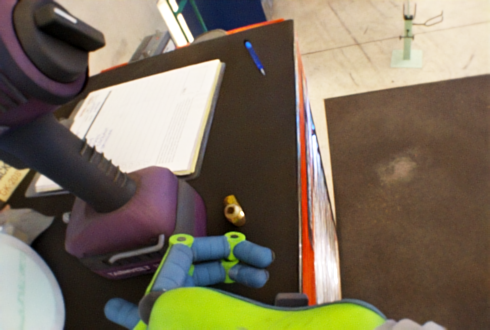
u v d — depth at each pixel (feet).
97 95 1.848
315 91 6.600
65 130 0.666
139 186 0.839
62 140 0.651
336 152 5.445
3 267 0.885
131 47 5.777
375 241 4.290
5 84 0.427
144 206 0.807
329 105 6.196
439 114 5.237
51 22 0.424
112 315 0.616
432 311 3.516
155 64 1.950
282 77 1.448
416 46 6.534
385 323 0.326
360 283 4.010
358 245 4.336
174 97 1.536
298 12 9.009
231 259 0.687
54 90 0.487
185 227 0.887
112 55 5.210
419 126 5.222
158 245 0.789
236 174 1.173
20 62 0.426
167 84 1.638
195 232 0.931
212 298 0.411
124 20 5.619
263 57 1.603
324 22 8.229
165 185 0.880
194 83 1.557
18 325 0.813
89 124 1.660
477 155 4.542
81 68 0.520
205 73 1.583
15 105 0.458
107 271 0.953
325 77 6.784
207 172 1.225
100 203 0.785
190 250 0.638
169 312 0.414
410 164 4.841
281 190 1.068
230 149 1.262
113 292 1.018
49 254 1.222
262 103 1.376
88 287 1.061
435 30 6.688
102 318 0.968
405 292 3.754
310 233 1.155
